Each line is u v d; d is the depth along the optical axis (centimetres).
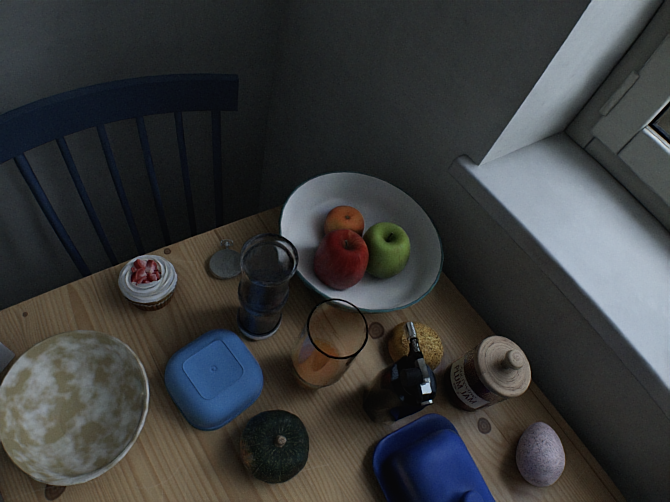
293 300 51.2
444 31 48.9
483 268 58.6
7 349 36.4
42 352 34.9
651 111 51.7
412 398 37.2
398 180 67.0
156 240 109.4
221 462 38.1
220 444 39.1
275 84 89.3
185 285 48.5
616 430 48.2
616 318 42.5
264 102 93.7
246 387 39.5
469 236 58.6
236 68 81.2
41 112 47.0
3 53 50.5
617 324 42.0
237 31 74.3
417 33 52.5
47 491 31.8
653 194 57.3
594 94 59.4
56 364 36.6
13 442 29.7
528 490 43.8
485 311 61.4
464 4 45.1
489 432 47.2
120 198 64.8
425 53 52.7
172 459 37.0
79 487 33.0
